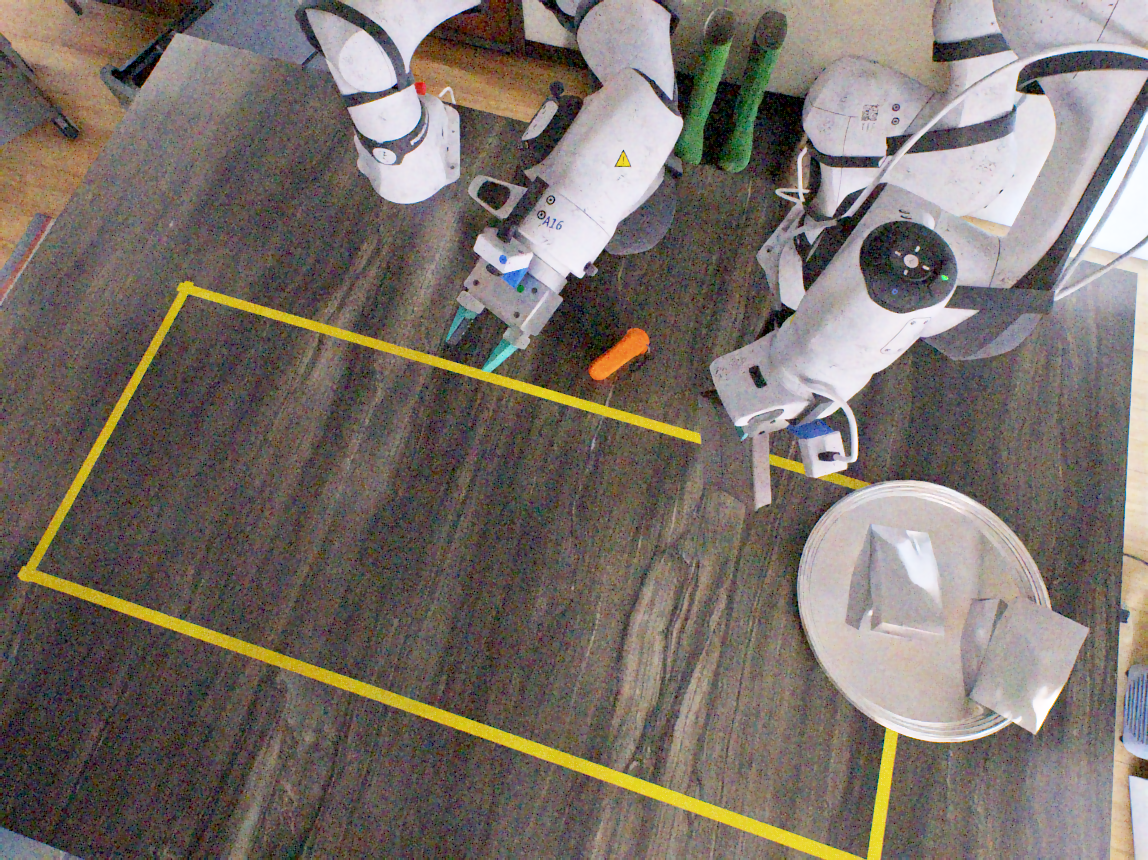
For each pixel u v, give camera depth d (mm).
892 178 774
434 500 988
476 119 1210
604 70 759
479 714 895
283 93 1232
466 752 881
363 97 948
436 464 1005
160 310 1092
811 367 529
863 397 1033
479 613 936
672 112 561
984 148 711
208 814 861
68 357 1067
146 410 1037
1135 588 1725
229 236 1136
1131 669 1637
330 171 1176
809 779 867
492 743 884
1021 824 849
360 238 1132
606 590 945
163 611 942
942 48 684
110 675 916
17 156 2189
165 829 857
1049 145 1756
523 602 940
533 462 1005
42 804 867
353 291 1100
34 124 2109
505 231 532
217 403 1040
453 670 913
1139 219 1888
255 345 1071
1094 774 867
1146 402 1884
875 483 972
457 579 951
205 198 1161
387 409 1034
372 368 1056
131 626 936
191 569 960
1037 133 1735
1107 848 841
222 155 1189
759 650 917
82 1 2400
